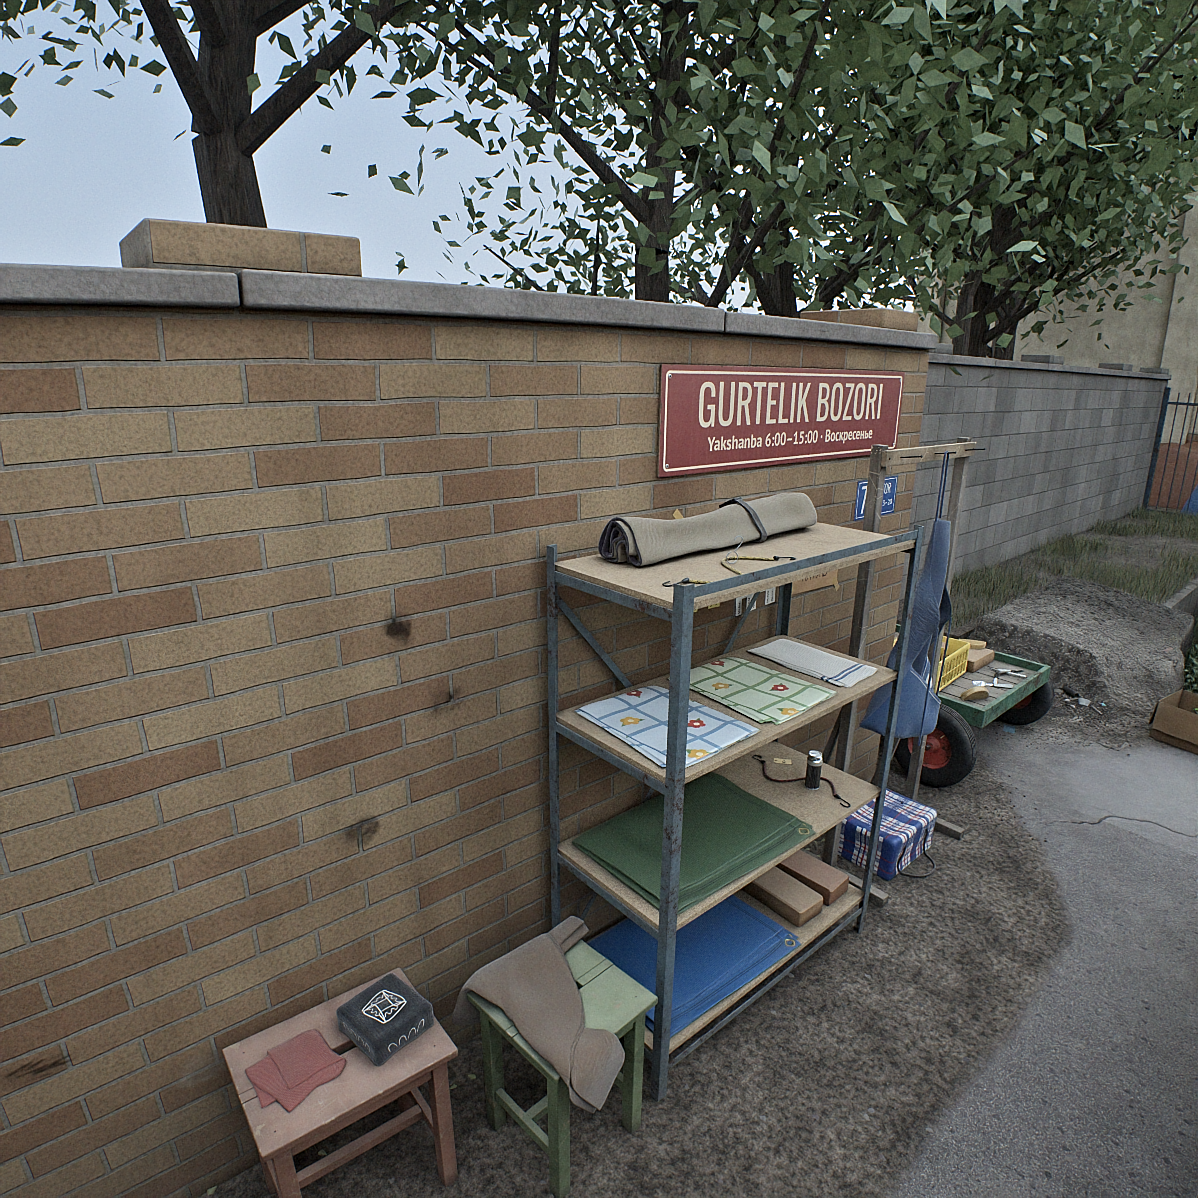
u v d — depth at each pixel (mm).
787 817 2183
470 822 1896
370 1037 1510
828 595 2768
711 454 2153
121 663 1285
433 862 1848
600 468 1904
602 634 2047
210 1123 1598
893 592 3106
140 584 1278
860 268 4395
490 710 1855
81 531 1199
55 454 1150
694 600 1535
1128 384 8319
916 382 2840
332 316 1386
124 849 1357
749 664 2258
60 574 1193
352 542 1519
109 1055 1416
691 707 1966
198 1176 1606
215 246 1230
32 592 1172
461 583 1714
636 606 1602
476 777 1875
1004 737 3878
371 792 1685
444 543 1660
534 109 4561
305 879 1624
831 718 3006
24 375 1098
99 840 1324
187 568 1323
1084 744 3800
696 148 5904
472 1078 1954
